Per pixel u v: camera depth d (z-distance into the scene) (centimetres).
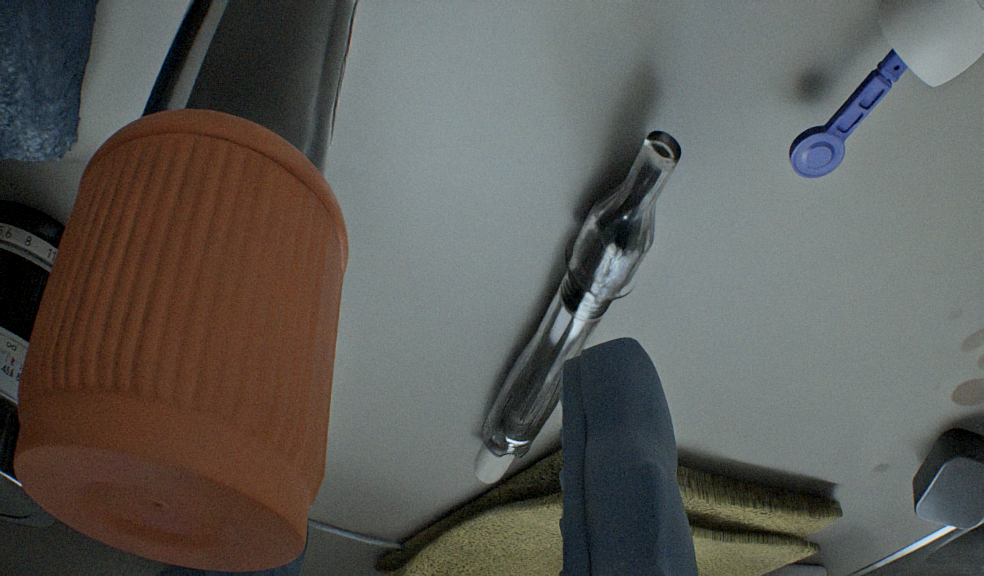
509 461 19.7
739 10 10.3
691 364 18.2
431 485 23.7
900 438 22.8
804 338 17.4
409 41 10.8
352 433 20.8
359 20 10.4
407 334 16.9
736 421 20.8
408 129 12.2
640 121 12.1
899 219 14.0
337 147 12.4
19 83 8.4
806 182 13.2
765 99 11.6
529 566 27.3
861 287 15.8
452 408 19.6
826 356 18.2
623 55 11.0
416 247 14.5
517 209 13.7
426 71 11.2
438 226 14.1
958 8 8.1
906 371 19.1
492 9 10.4
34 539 26.5
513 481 22.8
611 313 16.4
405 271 15.1
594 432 10.3
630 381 10.9
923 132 12.0
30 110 8.9
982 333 17.7
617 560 8.2
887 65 9.8
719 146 12.5
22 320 11.8
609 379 11.0
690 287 15.7
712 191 13.4
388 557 29.0
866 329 17.2
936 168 12.7
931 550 35.6
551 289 15.6
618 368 11.1
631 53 11.0
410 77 11.3
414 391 18.9
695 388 19.1
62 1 7.9
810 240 14.5
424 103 11.7
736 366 18.3
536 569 27.7
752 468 23.7
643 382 11.0
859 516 29.2
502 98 11.7
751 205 13.7
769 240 14.5
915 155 12.5
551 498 20.7
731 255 14.9
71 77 9.1
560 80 11.4
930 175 12.9
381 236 14.2
